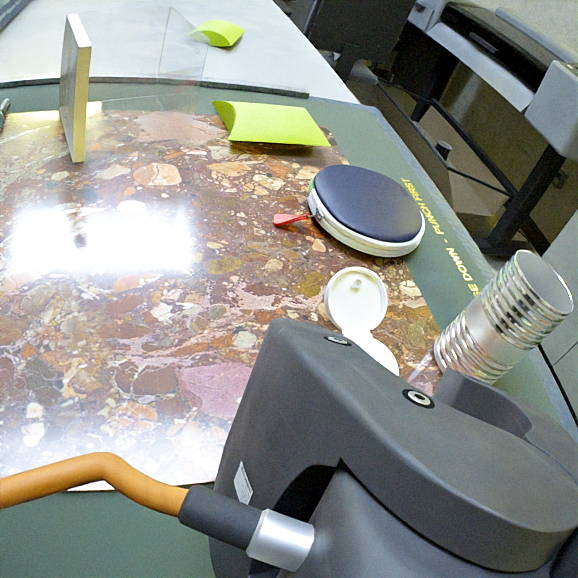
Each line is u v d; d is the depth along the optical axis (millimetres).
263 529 80
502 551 61
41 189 299
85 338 235
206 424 223
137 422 213
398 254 341
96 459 84
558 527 60
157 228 304
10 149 319
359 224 327
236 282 291
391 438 78
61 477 79
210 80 468
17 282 243
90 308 248
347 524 71
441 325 321
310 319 288
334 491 82
